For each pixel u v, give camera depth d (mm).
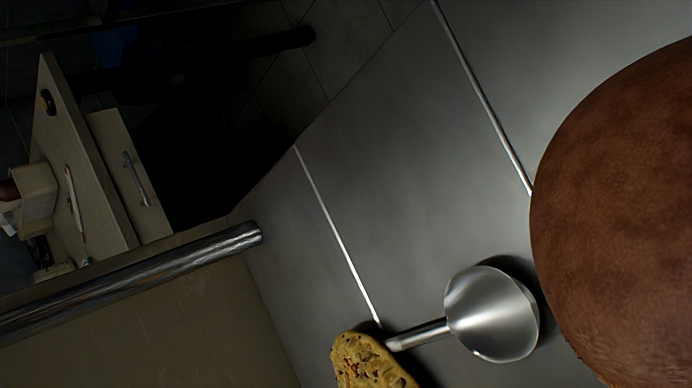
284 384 580
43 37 1530
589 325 187
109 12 1548
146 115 2901
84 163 1551
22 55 2398
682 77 184
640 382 178
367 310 450
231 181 2816
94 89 1653
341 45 1896
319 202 457
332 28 1905
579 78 263
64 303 469
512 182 308
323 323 509
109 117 1583
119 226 1498
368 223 415
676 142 174
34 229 2066
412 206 374
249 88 2424
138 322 546
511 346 331
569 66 265
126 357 534
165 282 565
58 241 2133
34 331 461
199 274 580
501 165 310
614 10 243
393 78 352
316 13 1945
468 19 299
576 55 261
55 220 2061
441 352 396
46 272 1959
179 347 553
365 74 371
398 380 407
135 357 537
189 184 2881
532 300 307
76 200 1734
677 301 166
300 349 558
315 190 457
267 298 581
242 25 2318
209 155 2917
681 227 167
